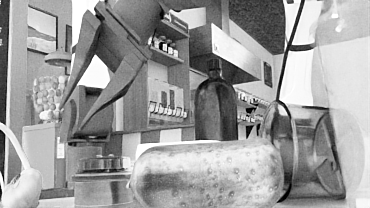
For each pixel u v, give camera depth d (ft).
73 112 1.907
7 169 4.723
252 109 24.919
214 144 1.020
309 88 2.248
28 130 4.447
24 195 1.291
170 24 14.589
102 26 1.307
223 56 16.349
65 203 1.561
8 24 5.043
